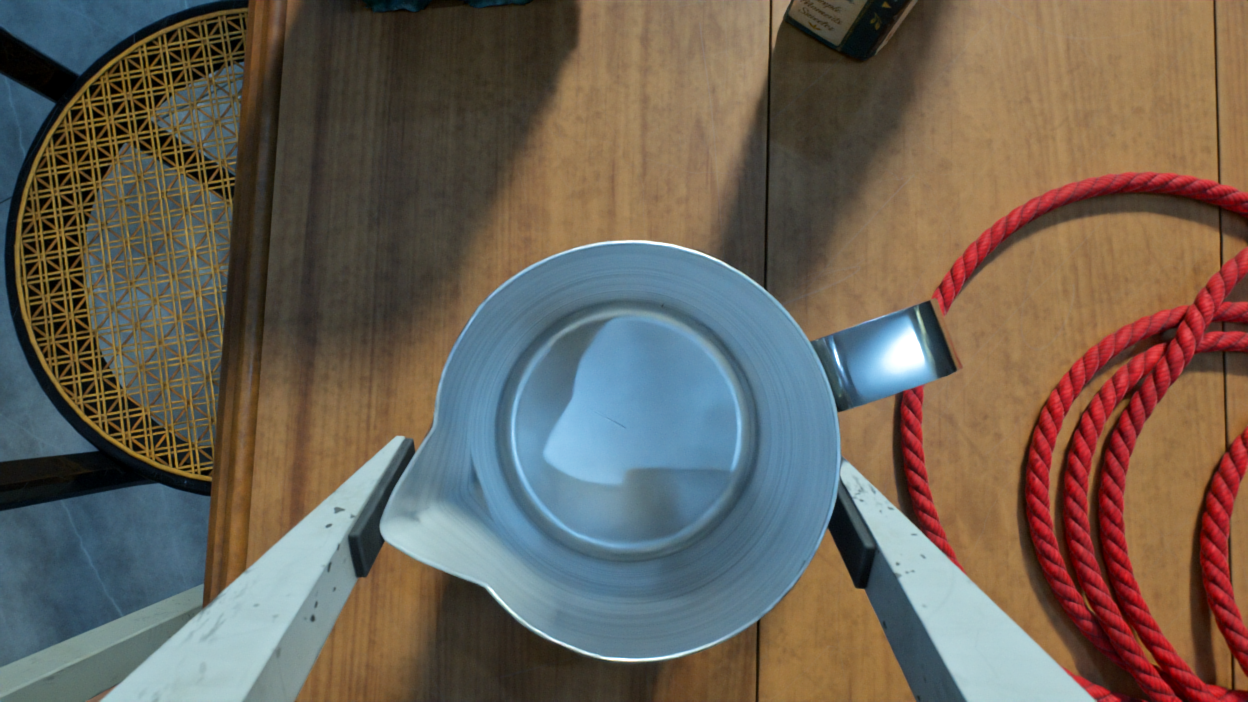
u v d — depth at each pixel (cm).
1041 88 22.6
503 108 23.0
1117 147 22.4
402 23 23.3
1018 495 21.6
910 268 22.2
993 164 22.4
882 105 22.7
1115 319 22.0
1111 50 22.6
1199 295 20.9
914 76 22.7
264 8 23.7
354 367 22.5
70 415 53.2
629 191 22.7
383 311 22.6
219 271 54.1
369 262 22.7
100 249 54.3
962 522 21.6
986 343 22.0
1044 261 22.1
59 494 48.0
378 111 23.1
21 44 50.7
